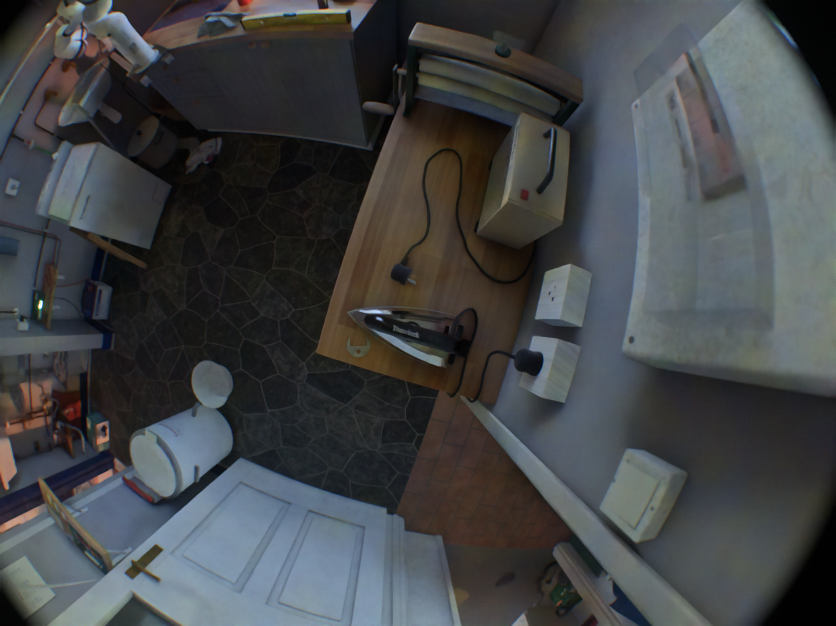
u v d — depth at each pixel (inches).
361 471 56.90
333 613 25.30
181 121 58.82
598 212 14.84
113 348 57.42
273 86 37.28
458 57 16.55
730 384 4.59
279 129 52.12
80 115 27.45
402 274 22.46
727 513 2.90
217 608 18.78
